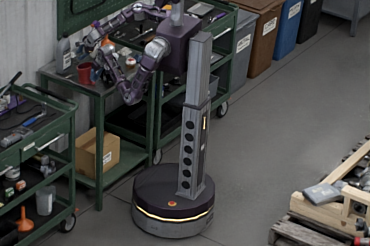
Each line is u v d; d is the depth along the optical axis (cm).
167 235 616.0
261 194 669.2
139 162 664.6
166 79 690.8
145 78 563.0
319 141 732.3
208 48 570.6
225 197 663.8
